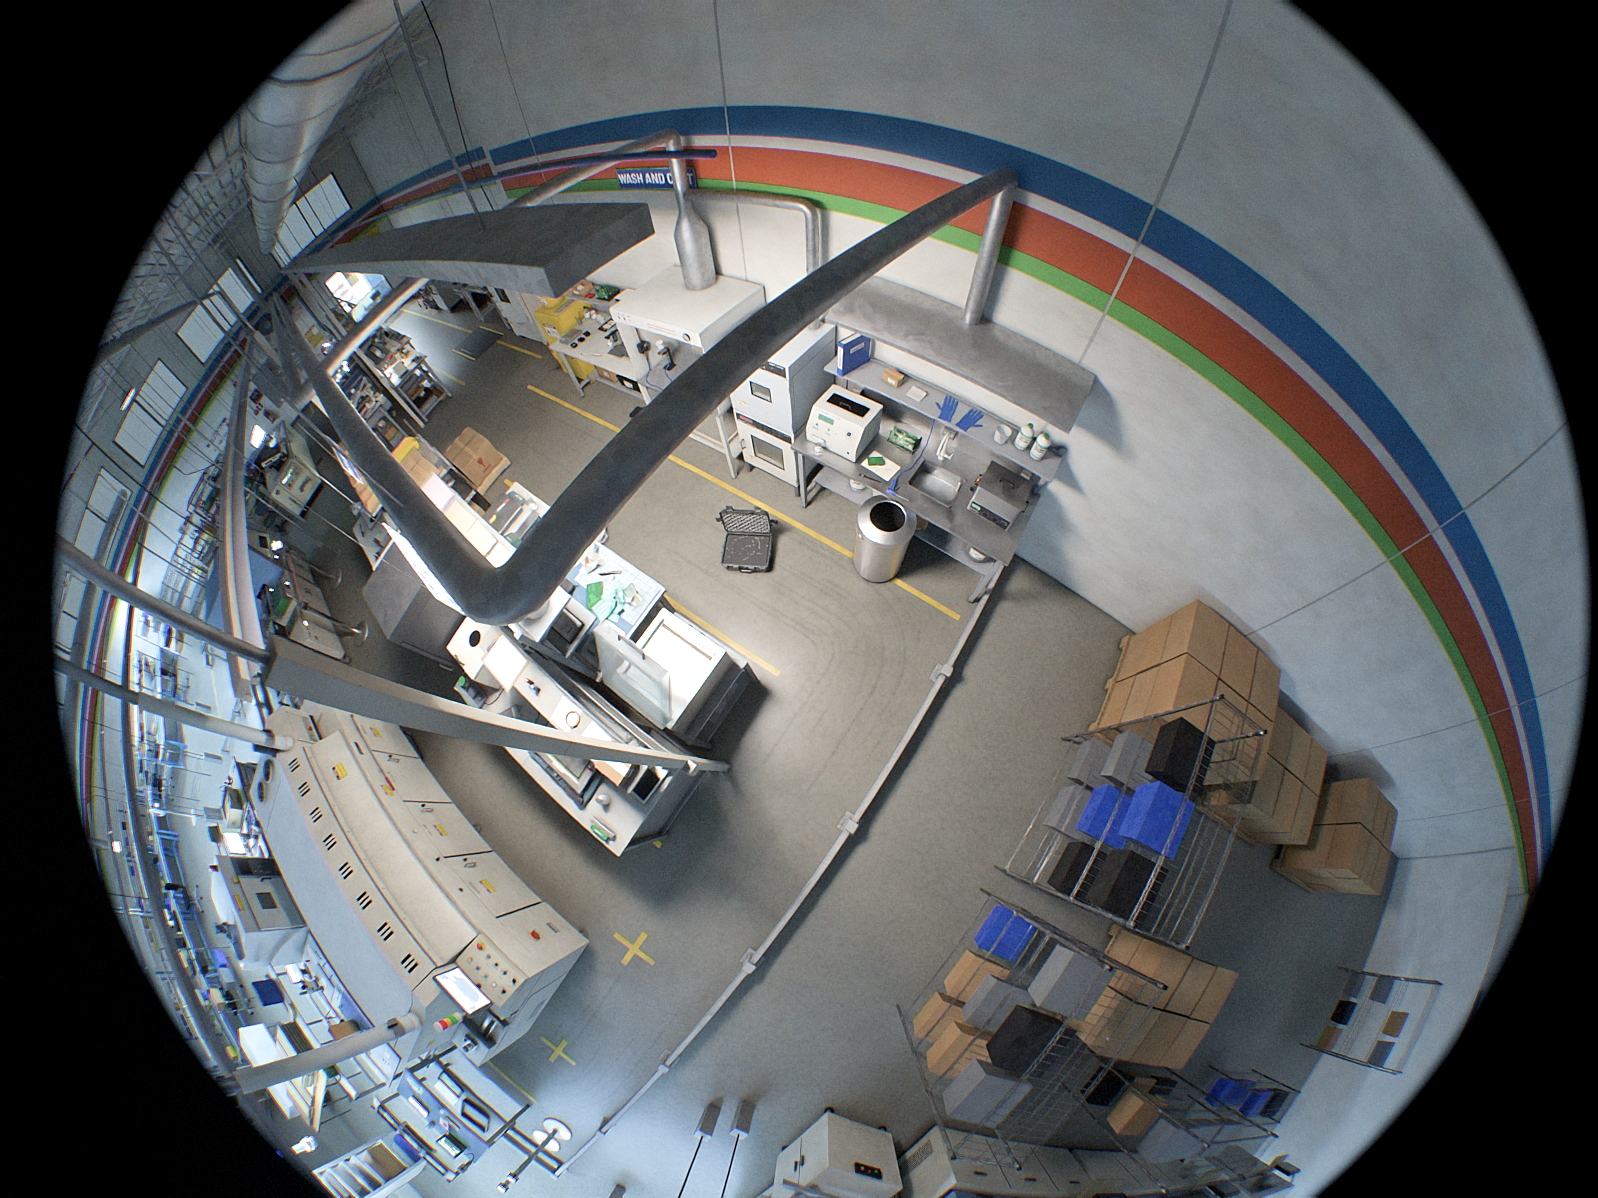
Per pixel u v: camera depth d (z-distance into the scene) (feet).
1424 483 2.886
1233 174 2.445
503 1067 7.312
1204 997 6.255
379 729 9.480
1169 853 5.872
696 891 10.167
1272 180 2.065
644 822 8.718
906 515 10.971
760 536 13.116
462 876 7.566
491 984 5.670
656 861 10.413
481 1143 4.051
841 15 2.901
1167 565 9.574
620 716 8.645
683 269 9.042
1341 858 6.448
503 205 12.405
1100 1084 6.301
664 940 9.634
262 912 4.436
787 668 12.223
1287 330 3.674
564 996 8.730
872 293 7.714
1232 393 5.292
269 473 12.318
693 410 2.489
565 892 9.944
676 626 9.415
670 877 10.275
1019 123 3.759
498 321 18.889
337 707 1.420
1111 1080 6.222
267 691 11.317
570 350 12.944
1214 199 2.984
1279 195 2.165
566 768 8.225
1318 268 2.518
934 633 12.539
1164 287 4.755
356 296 21.731
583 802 8.106
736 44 3.795
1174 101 2.082
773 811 10.946
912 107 4.261
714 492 14.125
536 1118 6.576
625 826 8.076
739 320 9.757
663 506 13.977
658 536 13.605
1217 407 5.727
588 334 13.131
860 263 3.021
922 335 7.608
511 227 1.670
